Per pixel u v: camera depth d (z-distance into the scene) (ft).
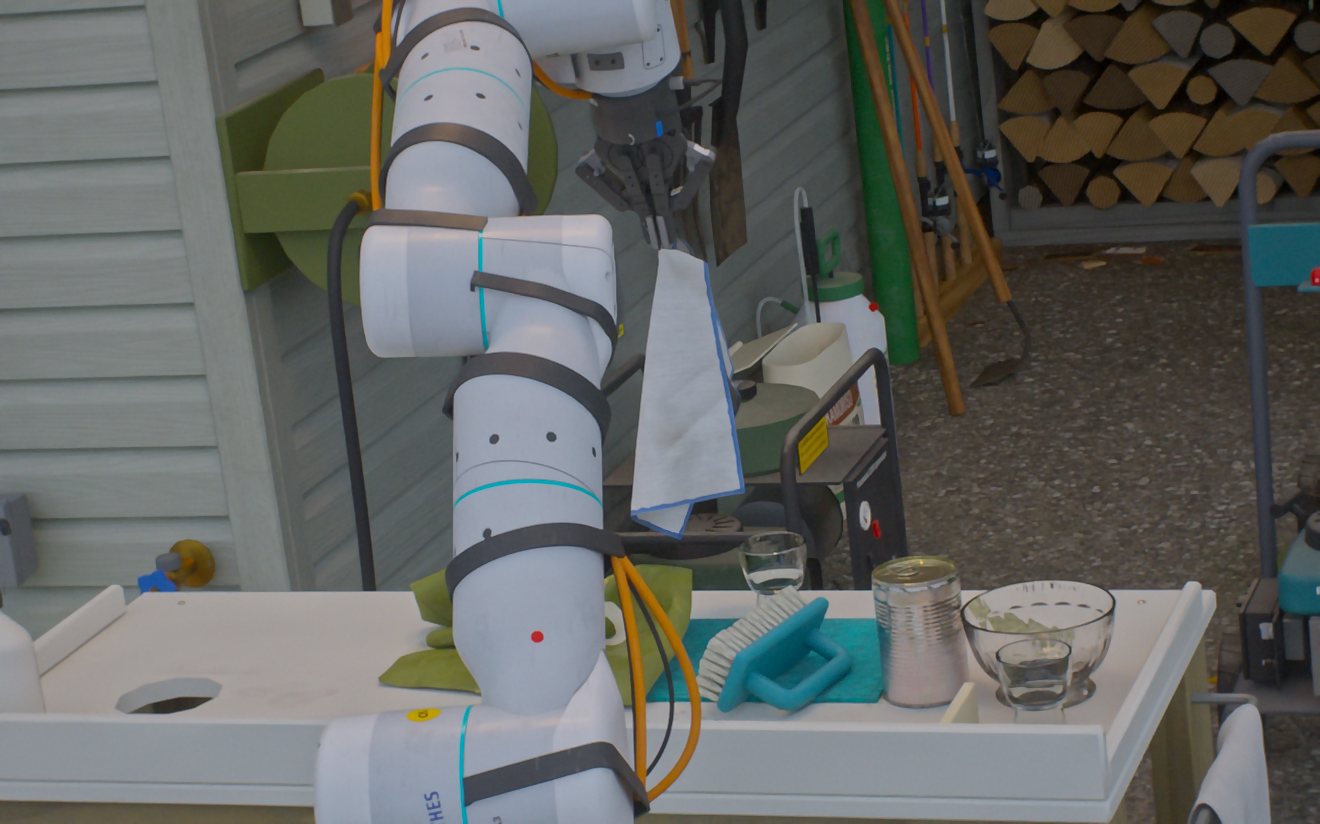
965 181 22.810
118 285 14.999
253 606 10.858
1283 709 14.921
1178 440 21.288
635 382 19.493
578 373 7.758
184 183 14.698
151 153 14.748
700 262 9.814
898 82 24.839
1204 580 18.734
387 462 16.231
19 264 15.130
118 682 10.304
